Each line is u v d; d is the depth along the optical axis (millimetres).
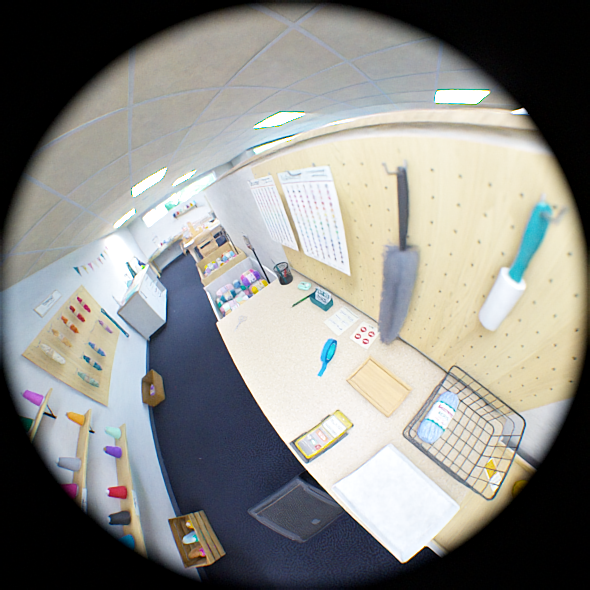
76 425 417
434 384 408
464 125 82
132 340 2088
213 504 686
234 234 1847
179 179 3141
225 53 219
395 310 387
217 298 1667
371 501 223
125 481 413
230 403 1471
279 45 239
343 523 475
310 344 689
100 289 1719
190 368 1906
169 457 1053
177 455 1077
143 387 1658
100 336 1327
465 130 86
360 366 541
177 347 2248
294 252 836
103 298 1732
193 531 421
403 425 367
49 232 418
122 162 673
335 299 808
